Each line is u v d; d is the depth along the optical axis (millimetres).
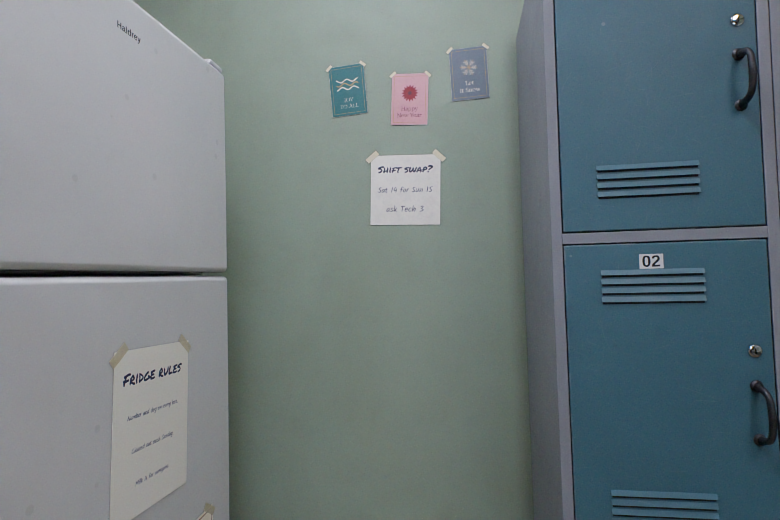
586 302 909
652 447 885
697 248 887
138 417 864
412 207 1428
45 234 688
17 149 650
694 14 902
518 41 1335
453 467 1387
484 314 1390
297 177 1482
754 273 872
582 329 909
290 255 1476
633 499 886
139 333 875
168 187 975
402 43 1452
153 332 914
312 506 1438
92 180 777
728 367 873
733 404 869
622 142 911
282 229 1482
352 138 1462
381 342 1428
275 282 1479
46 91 698
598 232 911
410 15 1452
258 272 1488
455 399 1393
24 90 663
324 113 1477
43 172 688
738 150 883
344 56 1475
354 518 1420
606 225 909
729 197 882
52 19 713
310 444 1446
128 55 872
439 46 1436
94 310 772
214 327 1133
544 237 999
